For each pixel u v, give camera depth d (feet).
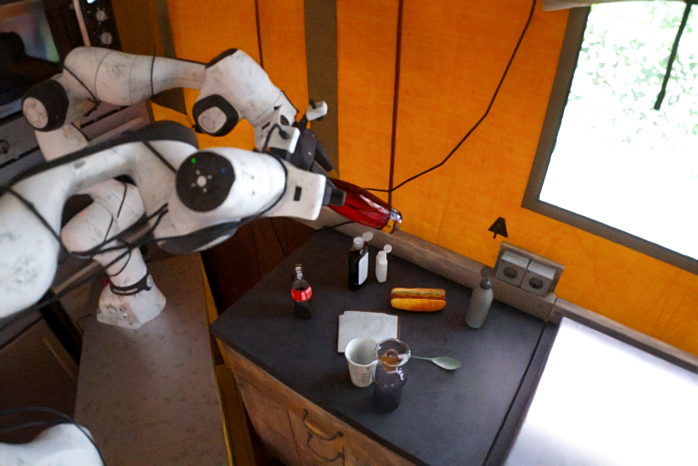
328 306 3.838
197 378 3.471
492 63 3.020
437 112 3.522
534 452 2.433
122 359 3.583
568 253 3.516
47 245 1.256
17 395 4.433
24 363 4.410
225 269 6.887
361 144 4.207
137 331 3.834
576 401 2.689
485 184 3.646
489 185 3.627
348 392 3.175
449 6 2.950
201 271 4.476
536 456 2.412
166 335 3.811
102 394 3.297
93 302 4.098
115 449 2.935
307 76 4.088
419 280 4.088
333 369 3.333
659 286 3.144
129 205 3.389
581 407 2.651
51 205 1.307
